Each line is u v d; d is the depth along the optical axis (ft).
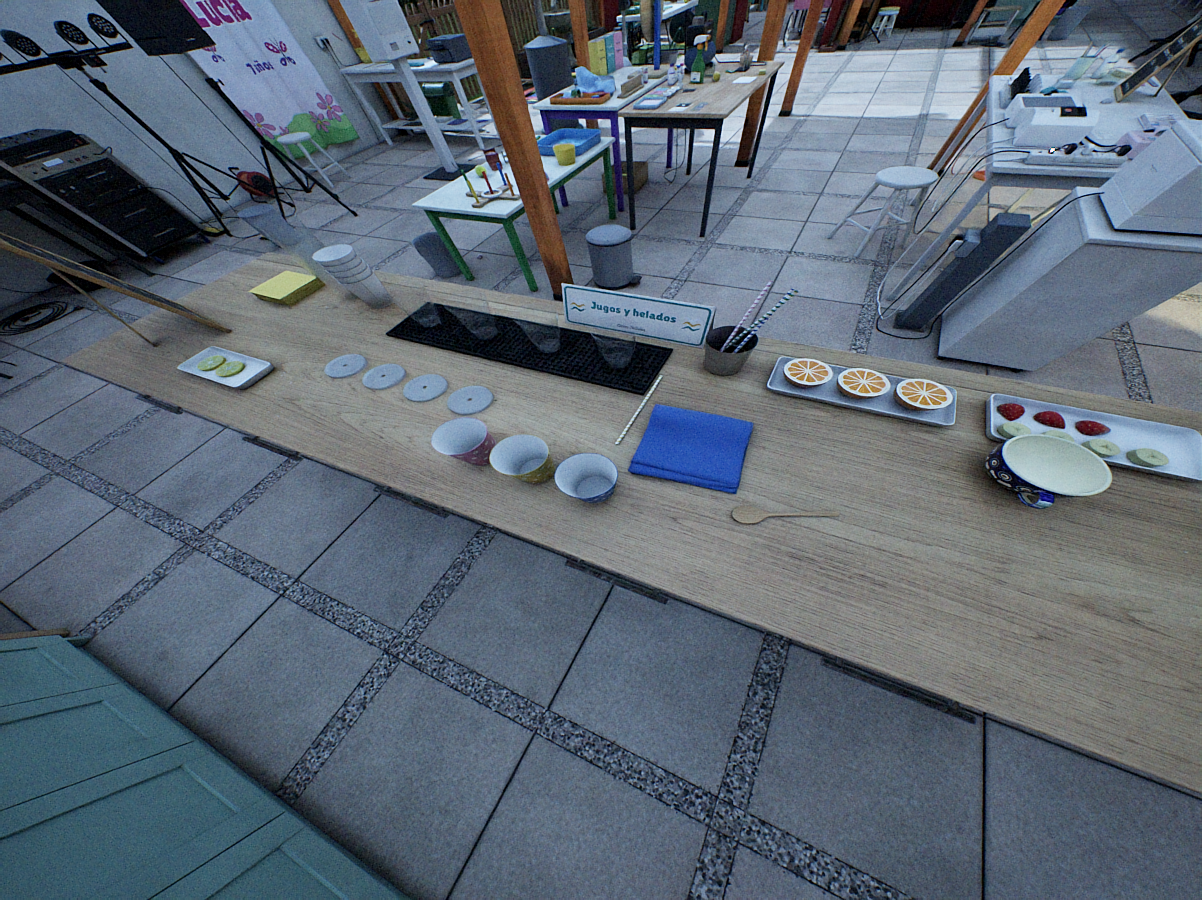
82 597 4.496
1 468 5.866
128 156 9.617
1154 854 2.687
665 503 1.703
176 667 3.949
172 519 5.053
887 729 3.203
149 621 4.259
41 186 7.654
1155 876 2.629
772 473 1.749
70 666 3.621
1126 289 3.898
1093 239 3.594
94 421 6.341
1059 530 1.497
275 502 5.076
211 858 2.490
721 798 3.037
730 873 2.799
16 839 2.238
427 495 1.830
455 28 15.123
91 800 2.564
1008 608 1.352
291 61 11.270
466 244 9.019
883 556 1.492
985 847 2.772
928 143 10.329
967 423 1.824
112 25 7.832
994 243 4.540
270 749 3.467
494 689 3.608
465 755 3.328
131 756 2.968
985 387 1.944
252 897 2.380
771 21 7.708
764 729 3.271
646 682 3.539
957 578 1.424
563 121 12.898
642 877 2.818
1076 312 4.282
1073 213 4.035
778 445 1.837
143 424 6.198
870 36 18.471
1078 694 1.197
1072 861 2.698
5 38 6.990
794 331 6.257
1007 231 4.380
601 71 8.478
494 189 6.239
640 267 7.798
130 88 9.224
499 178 6.740
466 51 11.249
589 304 2.345
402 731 3.467
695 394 2.076
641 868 2.845
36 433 6.280
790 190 9.324
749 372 2.141
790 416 1.935
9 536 5.099
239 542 4.761
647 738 3.296
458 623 3.980
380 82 13.149
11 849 2.186
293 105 11.751
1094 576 1.391
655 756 3.221
